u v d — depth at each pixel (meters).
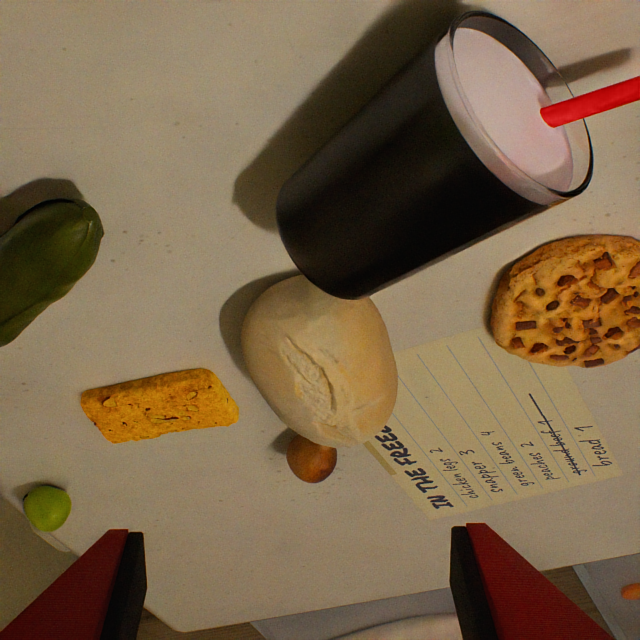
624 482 0.644
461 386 0.564
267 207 0.462
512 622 0.122
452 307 0.515
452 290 0.505
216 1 0.381
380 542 0.701
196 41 0.394
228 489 0.646
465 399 0.574
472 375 0.557
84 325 0.523
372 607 0.851
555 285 0.483
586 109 0.386
